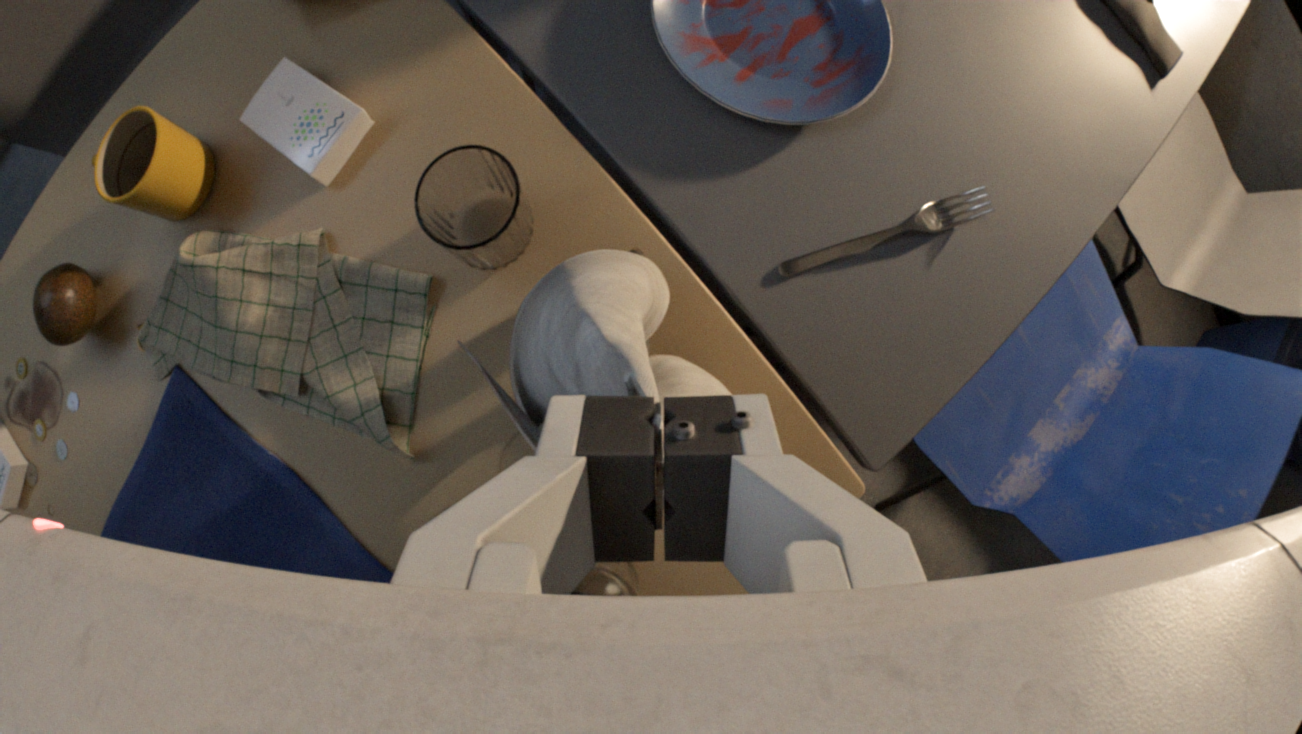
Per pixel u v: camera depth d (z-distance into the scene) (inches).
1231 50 29.84
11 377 18.32
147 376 18.67
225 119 18.73
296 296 18.59
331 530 18.78
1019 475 31.05
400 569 2.45
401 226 19.02
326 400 18.53
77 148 18.41
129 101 18.51
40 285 15.44
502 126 19.11
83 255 18.49
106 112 18.46
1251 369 21.89
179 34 18.57
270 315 18.43
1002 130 19.72
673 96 19.29
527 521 2.89
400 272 18.58
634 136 19.26
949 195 19.64
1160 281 31.72
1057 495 28.93
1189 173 32.18
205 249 18.14
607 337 5.01
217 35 18.66
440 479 19.10
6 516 2.05
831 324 19.50
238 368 18.20
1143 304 49.80
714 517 3.39
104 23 24.75
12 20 18.32
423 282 18.57
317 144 17.66
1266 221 28.17
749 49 19.14
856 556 2.47
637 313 6.32
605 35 19.21
